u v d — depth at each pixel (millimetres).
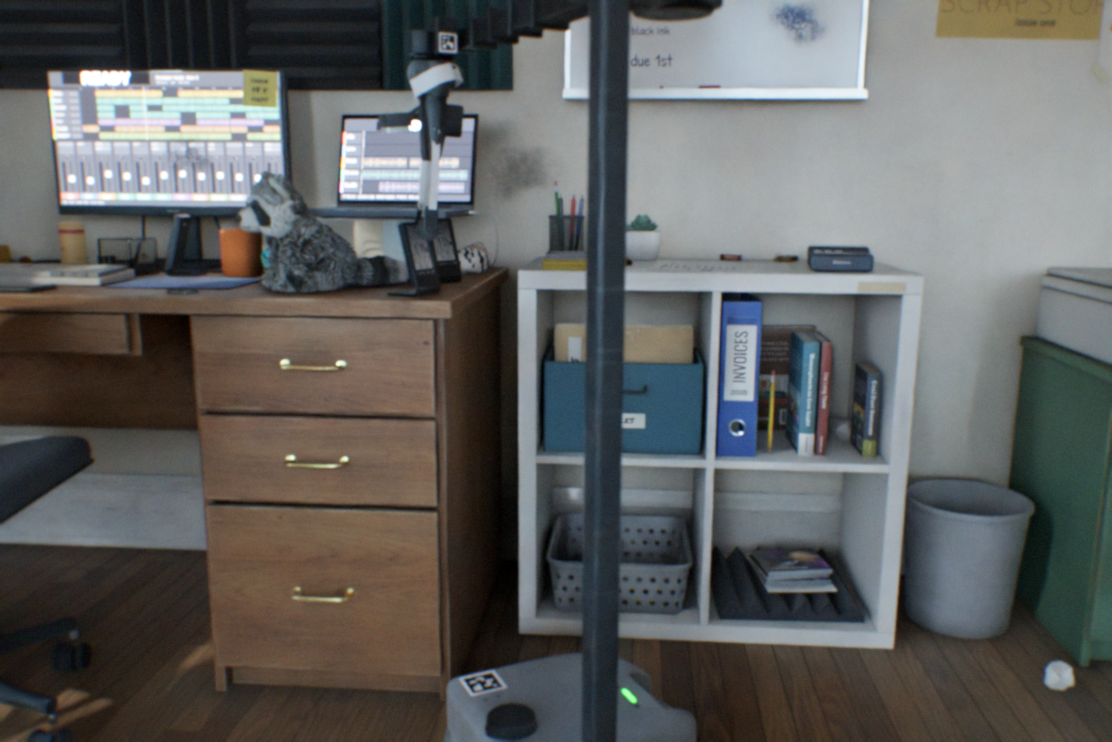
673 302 2233
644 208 2196
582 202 2113
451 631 1710
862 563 2055
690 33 2102
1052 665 1793
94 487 2415
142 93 2071
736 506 2302
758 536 2318
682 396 1896
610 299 1130
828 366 1883
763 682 1794
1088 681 1807
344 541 1653
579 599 1997
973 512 2131
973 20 2065
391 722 1650
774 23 2085
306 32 2129
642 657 1886
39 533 2457
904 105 2110
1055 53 2067
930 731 1636
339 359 1589
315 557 1663
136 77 2065
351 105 2198
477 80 2120
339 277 1683
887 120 2119
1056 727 1651
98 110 2085
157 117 2079
